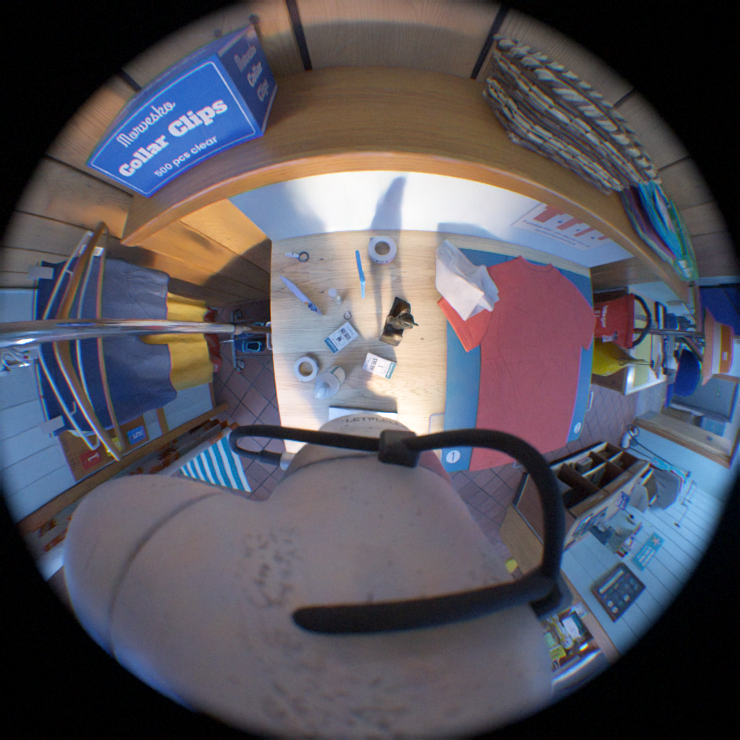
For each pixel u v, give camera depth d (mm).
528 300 506
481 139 90
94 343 204
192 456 883
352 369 566
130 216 96
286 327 550
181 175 93
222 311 1420
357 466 53
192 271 624
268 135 91
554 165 88
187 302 626
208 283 817
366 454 60
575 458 1499
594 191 88
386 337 475
